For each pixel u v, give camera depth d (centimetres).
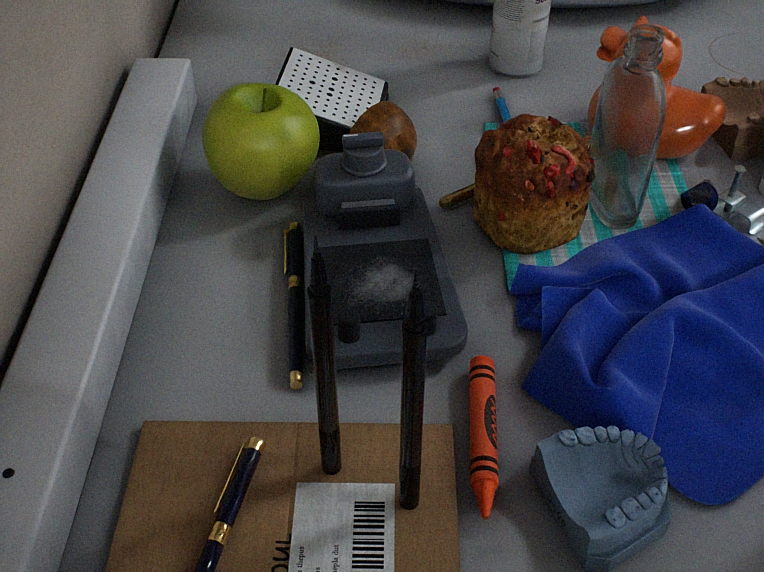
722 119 64.3
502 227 58.3
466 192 62.8
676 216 60.5
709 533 45.0
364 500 45.9
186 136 69.0
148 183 58.9
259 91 61.0
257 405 50.8
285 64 69.5
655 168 66.2
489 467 46.1
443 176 65.8
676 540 44.7
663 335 50.9
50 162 55.3
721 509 46.0
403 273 55.6
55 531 42.9
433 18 82.8
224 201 63.8
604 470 45.6
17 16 50.3
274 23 82.2
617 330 53.0
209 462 47.5
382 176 57.9
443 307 53.5
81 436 46.4
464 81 75.1
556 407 50.1
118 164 60.3
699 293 54.3
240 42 79.8
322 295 38.0
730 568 43.6
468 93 73.8
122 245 54.5
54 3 55.7
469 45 79.3
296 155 59.5
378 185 57.9
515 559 44.0
